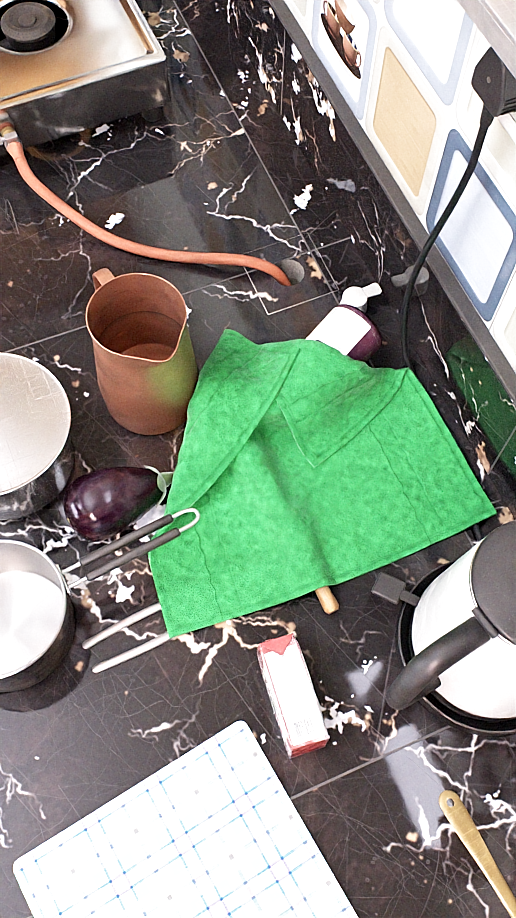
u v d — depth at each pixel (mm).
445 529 997
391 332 1114
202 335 1107
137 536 904
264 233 1177
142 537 907
